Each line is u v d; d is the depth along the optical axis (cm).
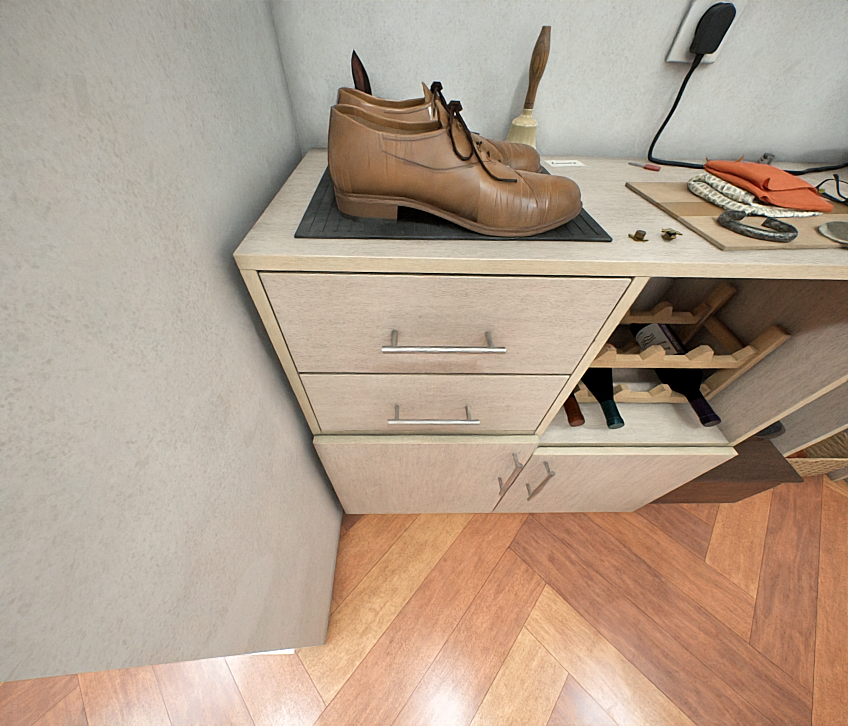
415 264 32.9
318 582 71.5
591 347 42.9
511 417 56.4
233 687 72.8
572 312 38.1
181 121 27.1
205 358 30.5
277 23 45.9
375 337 40.8
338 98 38.5
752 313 61.5
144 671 74.1
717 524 99.8
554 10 45.3
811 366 52.5
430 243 34.4
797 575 91.0
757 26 46.8
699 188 44.2
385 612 82.7
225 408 34.0
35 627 16.5
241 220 37.1
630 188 47.5
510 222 34.2
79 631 18.8
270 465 45.5
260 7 41.6
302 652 77.1
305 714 70.3
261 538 42.7
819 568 92.4
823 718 72.1
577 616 83.3
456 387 49.3
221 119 32.9
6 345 15.3
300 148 57.6
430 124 33.5
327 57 48.6
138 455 22.9
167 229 25.6
